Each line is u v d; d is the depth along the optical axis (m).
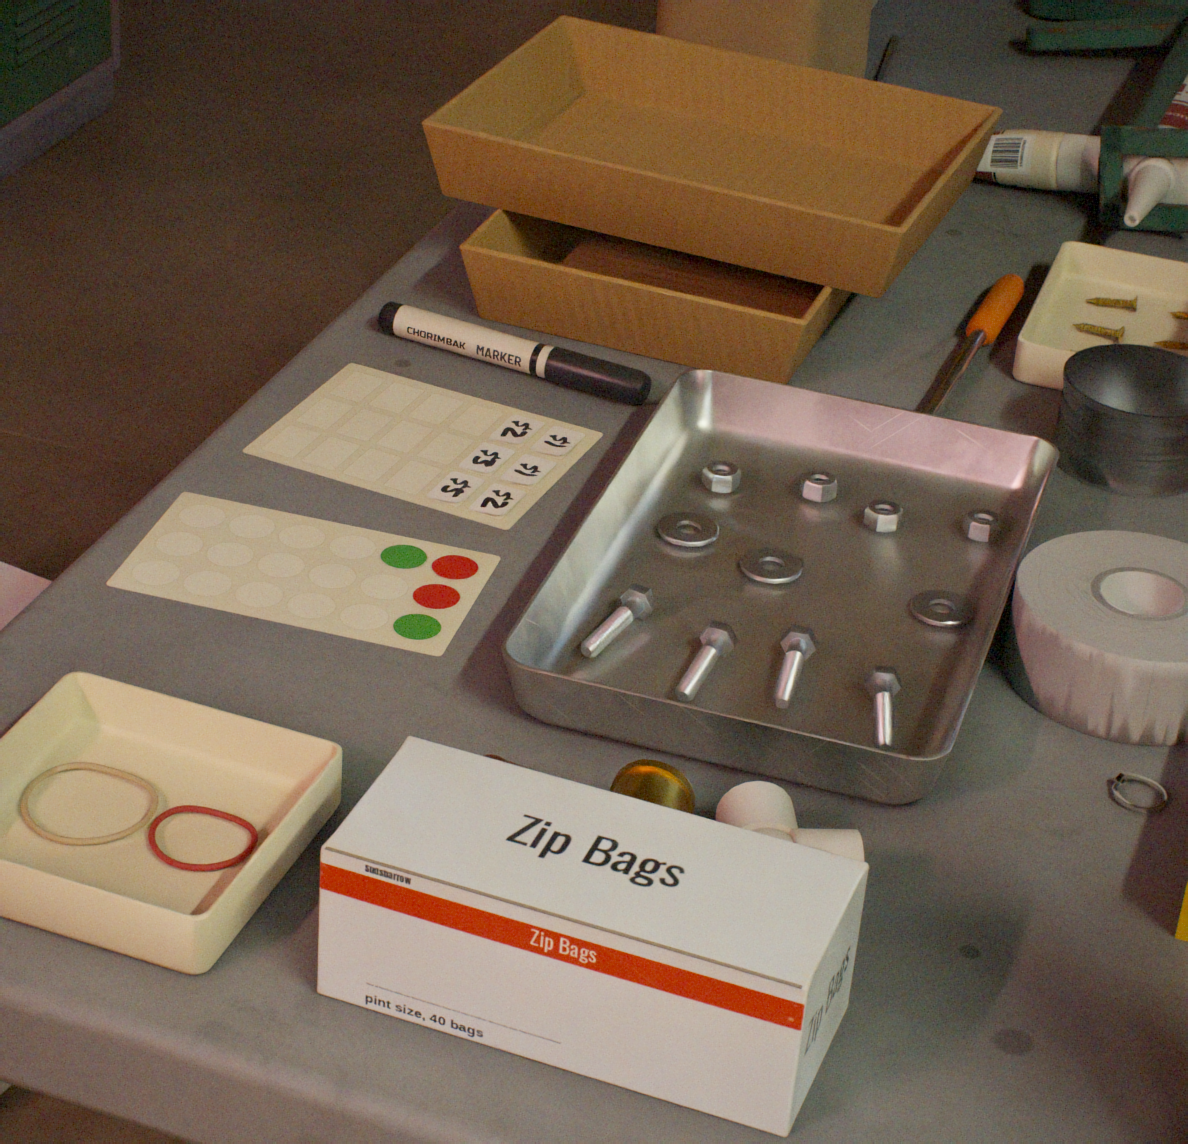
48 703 1.000
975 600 1.140
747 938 0.852
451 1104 0.868
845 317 1.361
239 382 2.830
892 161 1.416
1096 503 1.219
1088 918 0.968
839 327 1.351
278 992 0.908
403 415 1.246
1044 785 1.035
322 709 1.047
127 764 1.004
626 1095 0.876
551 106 1.450
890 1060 0.899
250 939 0.930
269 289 3.015
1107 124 1.597
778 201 1.277
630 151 1.407
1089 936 0.960
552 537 1.165
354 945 0.891
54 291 2.978
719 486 1.195
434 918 0.873
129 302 2.967
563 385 1.281
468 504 1.183
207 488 1.181
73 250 3.066
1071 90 1.639
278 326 2.942
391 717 1.045
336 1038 0.890
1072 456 1.236
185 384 2.819
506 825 0.893
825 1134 0.867
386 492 1.187
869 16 1.578
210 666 1.066
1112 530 1.200
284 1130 0.884
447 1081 0.877
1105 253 1.398
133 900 0.904
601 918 0.855
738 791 0.975
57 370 2.827
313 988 0.910
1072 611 1.068
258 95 3.477
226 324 2.938
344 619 1.100
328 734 1.033
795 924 0.859
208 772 1.003
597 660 1.084
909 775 0.998
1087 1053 0.908
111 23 3.348
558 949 0.861
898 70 1.648
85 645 1.073
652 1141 0.859
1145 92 1.644
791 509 1.193
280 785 0.999
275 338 2.918
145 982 0.908
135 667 1.062
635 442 1.177
